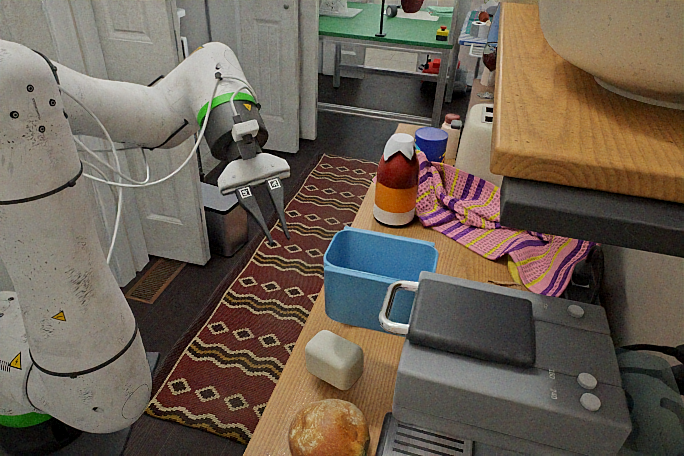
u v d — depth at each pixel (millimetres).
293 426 614
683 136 303
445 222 1070
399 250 651
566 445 402
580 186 281
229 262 2374
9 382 662
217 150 815
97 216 1976
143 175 2127
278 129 3256
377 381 722
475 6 4312
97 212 1972
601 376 412
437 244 1007
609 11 297
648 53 294
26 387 667
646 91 328
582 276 849
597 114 329
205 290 2206
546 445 414
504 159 284
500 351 411
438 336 423
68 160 485
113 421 650
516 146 284
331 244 629
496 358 413
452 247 1000
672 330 680
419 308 449
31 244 492
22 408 744
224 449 1589
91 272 553
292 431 610
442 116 4001
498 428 414
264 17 2883
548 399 392
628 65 307
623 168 269
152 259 2374
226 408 1703
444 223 1066
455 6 2907
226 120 785
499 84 377
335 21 3458
